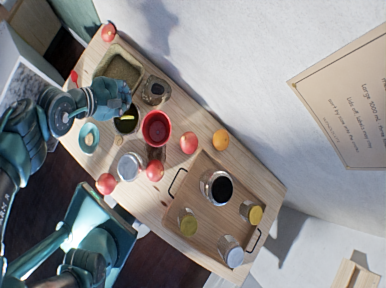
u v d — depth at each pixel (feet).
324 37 0.617
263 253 3.564
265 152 2.185
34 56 2.537
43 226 3.852
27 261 0.934
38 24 3.060
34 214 3.794
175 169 2.288
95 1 1.770
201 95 2.170
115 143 2.134
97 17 2.097
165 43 1.696
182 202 2.253
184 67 1.868
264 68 1.098
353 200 1.354
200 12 1.063
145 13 1.444
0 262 0.298
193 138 2.127
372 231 1.389
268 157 2.240
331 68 0.694
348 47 0.536
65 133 0.904
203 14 1.063
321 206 2.150
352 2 0.393
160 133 2.248
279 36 0.818
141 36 1.886
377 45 0.399
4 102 1.681
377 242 1.302
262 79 1.200
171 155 2.289
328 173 1.421
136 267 4.447
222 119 2.327
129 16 1.651
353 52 0.529
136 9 1.466
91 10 1.992
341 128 0.909
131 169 1.790
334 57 0.636
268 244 3.584
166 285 4.580
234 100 1.726
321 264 2.086
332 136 1.034
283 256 2.981
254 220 2.090
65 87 2.025
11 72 1.620
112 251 1.841
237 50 1.143
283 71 0.993
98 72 2.005
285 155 1.845
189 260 4.778
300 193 2.391
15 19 2.161
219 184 1.775
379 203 0.991
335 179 1.389
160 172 2.008
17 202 3.623
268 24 0.809
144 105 2.257
